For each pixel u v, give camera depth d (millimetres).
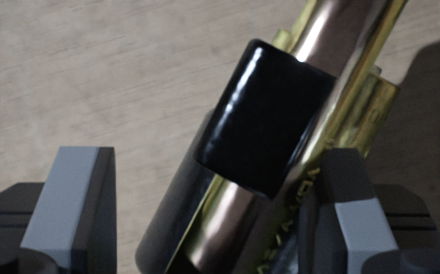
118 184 195
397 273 108
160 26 193
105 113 195
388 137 189
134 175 194
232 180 125
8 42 196
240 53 191
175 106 193
